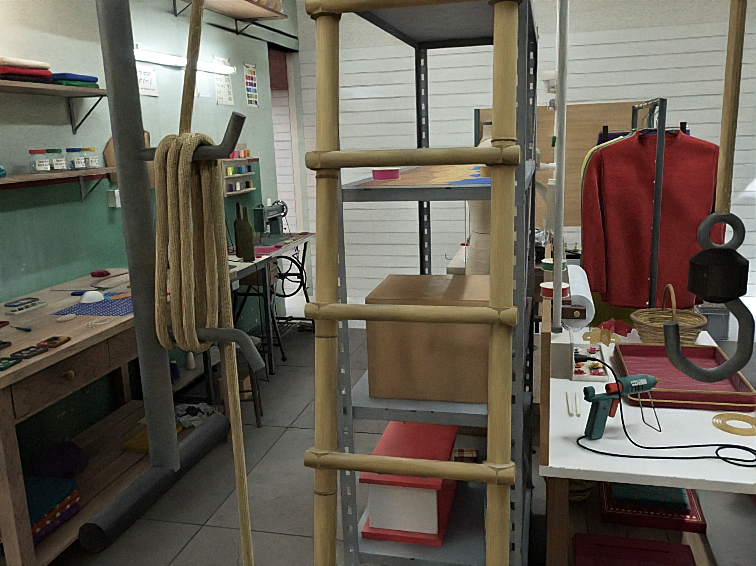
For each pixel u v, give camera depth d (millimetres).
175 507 2807
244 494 652
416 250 6083
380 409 1531
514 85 1232
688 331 2152
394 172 1631
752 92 5204
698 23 5178
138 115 580
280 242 4722
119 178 585
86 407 3280
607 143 2586
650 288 2453
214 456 3243
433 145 5844
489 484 1265
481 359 1511
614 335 2269
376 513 1679
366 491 2874
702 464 1451
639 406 1759
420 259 2535
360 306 1285
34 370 1984
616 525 2220
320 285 1324
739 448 1513
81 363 2233
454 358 1524
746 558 2354
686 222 2449
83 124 3225
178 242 578
